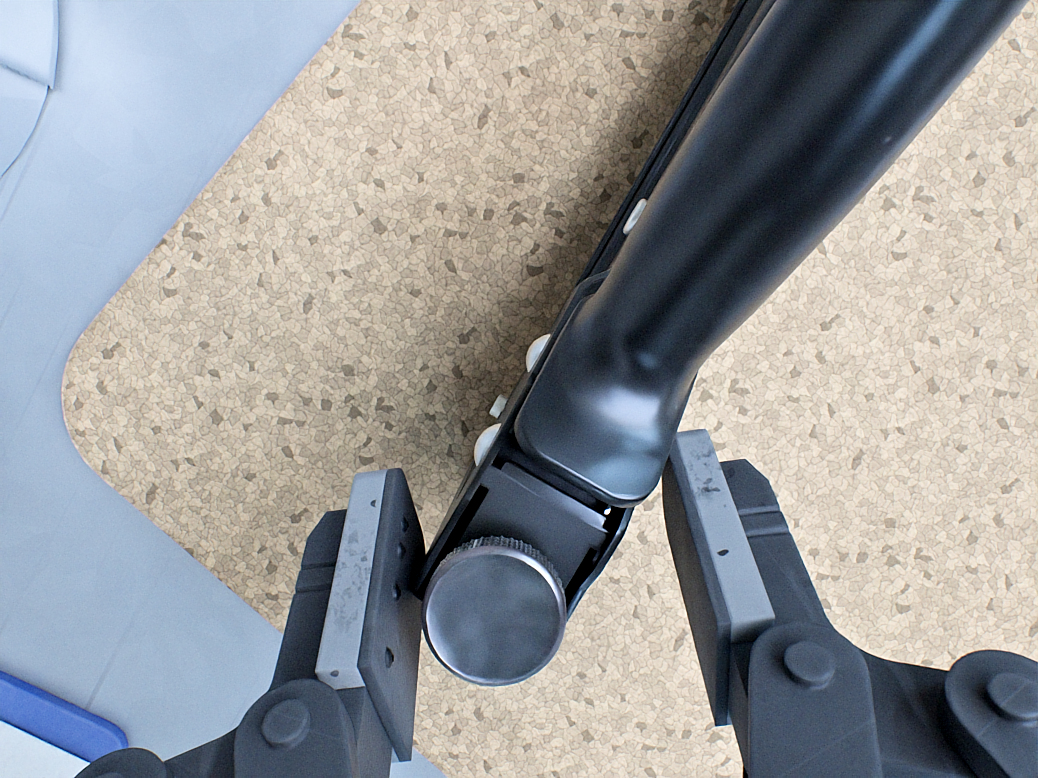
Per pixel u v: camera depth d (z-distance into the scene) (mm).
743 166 80
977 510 205
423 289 201
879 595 208
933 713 82
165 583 216
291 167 199
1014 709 75
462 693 213
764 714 79
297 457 207
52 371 210
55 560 216
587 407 106
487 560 102
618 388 107
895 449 203
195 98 201
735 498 110
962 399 202
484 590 102
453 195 199
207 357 205
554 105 196
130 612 217
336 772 80
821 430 203
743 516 107
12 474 213
